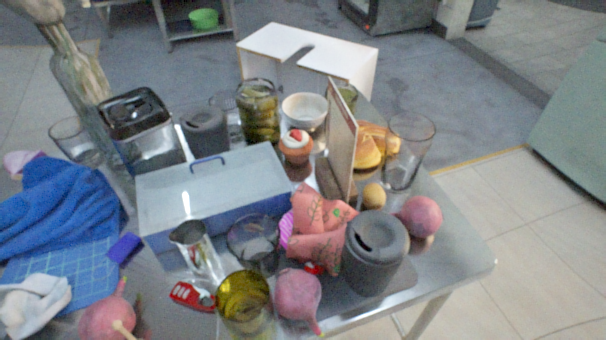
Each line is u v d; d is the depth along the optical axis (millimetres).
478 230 1522
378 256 453
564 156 1649
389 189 709
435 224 586
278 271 580
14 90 2339
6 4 516
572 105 1552
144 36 2926
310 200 561
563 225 1535
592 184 1566
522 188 1693
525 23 3094
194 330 515
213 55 2664
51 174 705
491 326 1229
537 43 2812
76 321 524
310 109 875
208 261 559
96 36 2950
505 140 1947
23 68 2548
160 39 2877
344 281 567
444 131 2003
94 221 612
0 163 1840
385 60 2593
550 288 1328
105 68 2552
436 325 1237
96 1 2718
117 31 3015
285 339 506
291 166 758
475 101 2216
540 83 2377
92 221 612
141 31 3001
